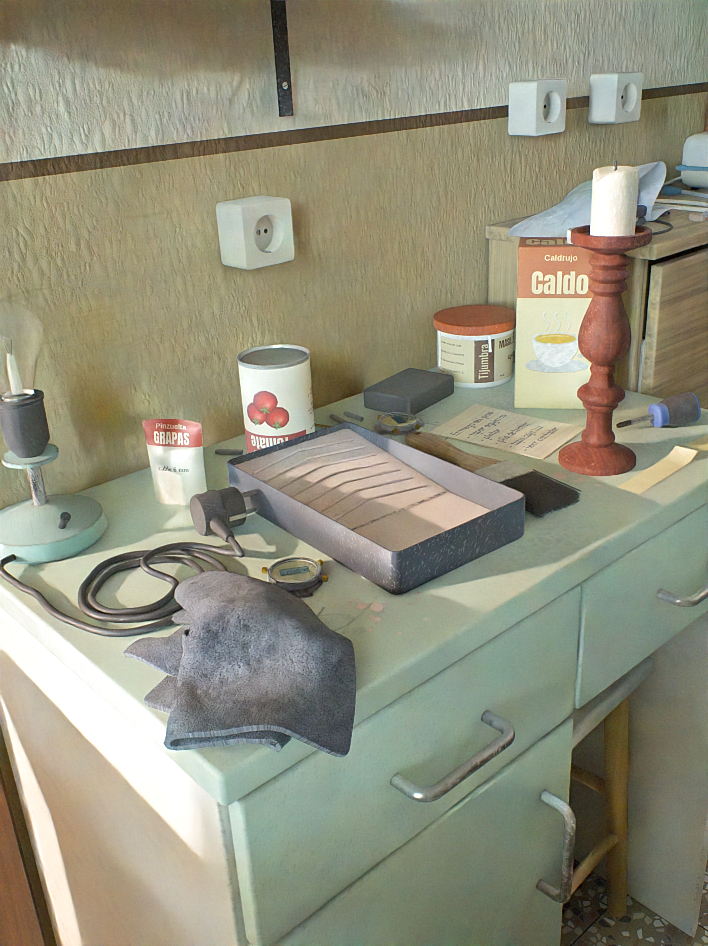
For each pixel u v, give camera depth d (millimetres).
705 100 1548
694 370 1232
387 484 879
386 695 645
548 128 1233
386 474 895
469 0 1137
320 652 625
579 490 859
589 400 903
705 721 1174
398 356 1225
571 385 1073
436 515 830
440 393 1125
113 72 866
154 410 997
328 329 1131
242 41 946
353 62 1046
